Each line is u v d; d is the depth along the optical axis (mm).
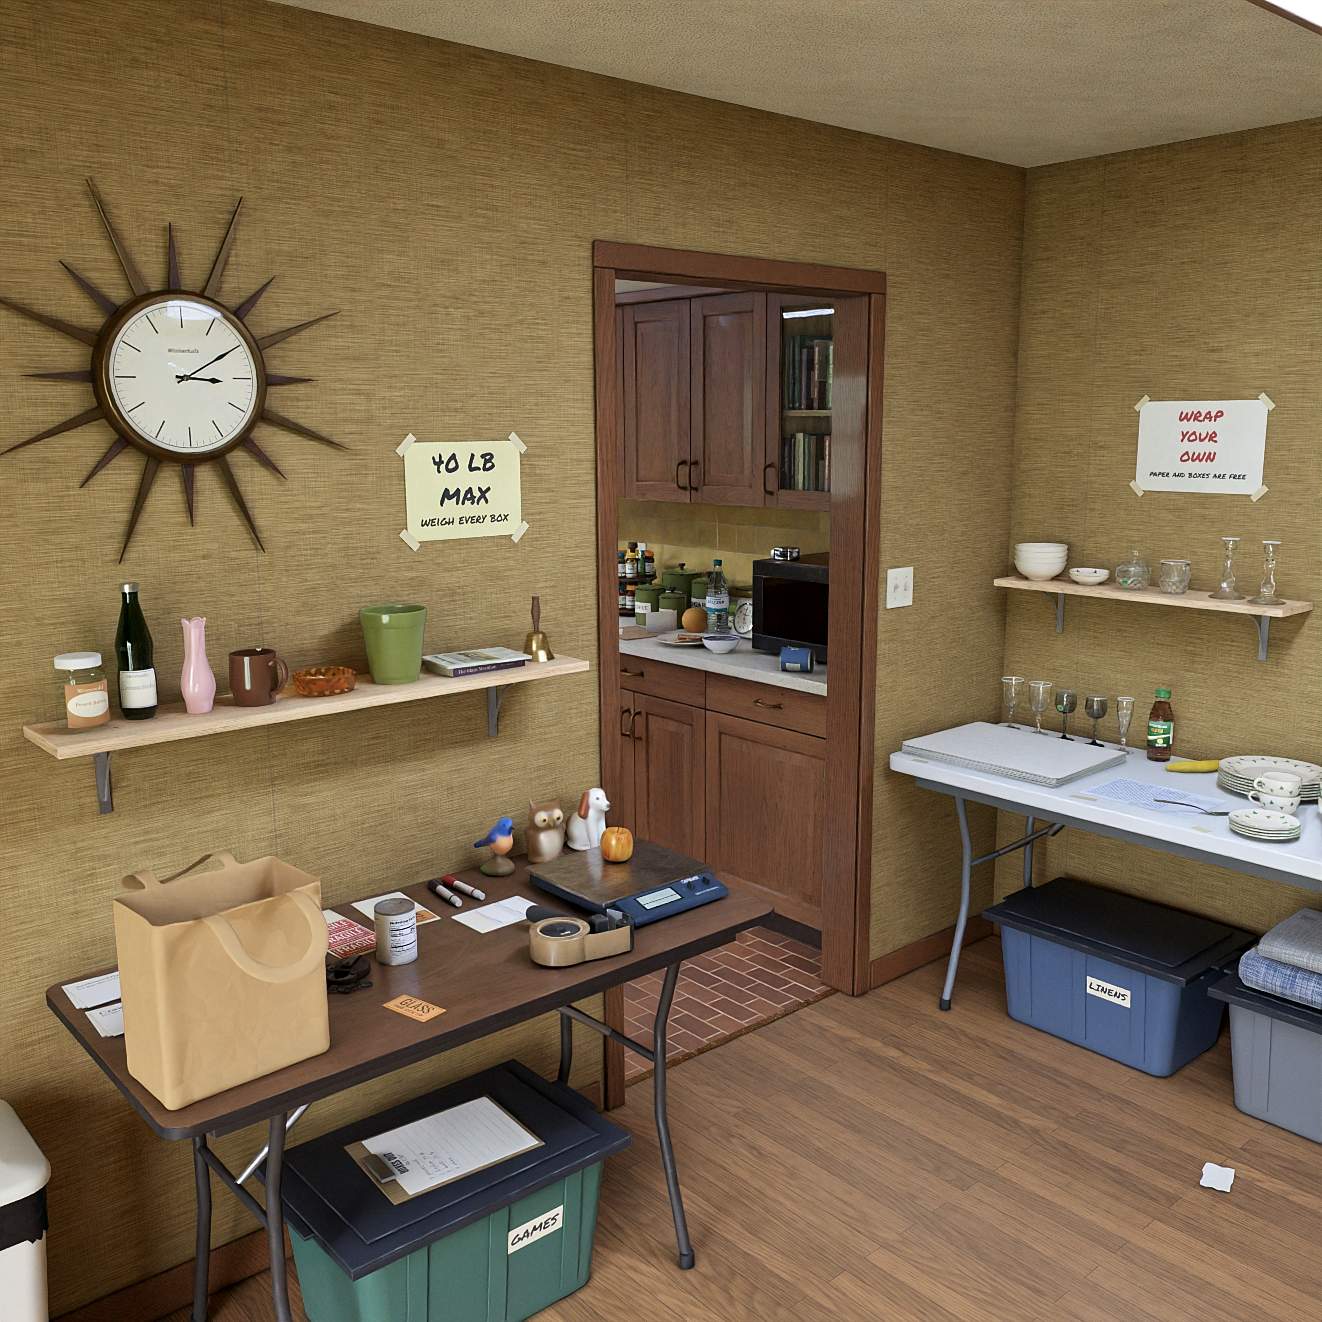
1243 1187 2814
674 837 4476
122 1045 1971
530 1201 2345
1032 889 3741
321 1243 2166
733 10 2297
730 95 2901
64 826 2191
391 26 2379
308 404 2380
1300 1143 2982
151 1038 1791
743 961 4000
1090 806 3159
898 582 3622
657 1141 3006
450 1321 2278
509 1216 2317
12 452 2057
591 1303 2456
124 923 1810
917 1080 3276
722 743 4230
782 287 3172
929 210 3497
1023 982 3540
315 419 2394
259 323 2297
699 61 2624
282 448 2358
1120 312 3600
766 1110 3138
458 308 2564
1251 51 2574
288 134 2285
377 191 2414
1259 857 2847
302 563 2416
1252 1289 2485
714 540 4988
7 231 2009
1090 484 3738
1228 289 3363
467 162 2532
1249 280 3319
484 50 2523
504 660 2551
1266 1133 3025
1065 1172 2873
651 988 3814
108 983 2176
